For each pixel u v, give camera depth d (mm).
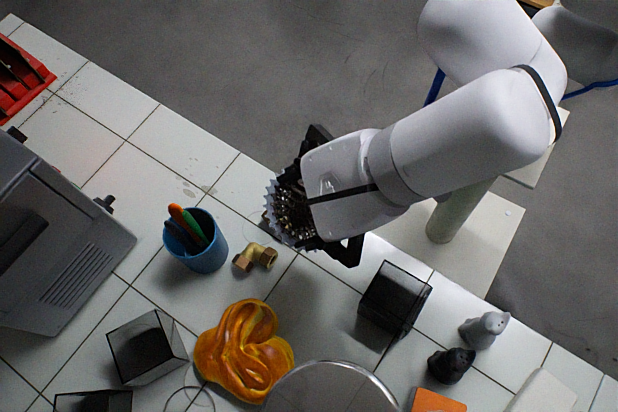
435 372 659
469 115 326
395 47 1979
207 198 810
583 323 1494
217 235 681
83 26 2120
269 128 1850
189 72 1983
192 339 715
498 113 312
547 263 1578
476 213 1649
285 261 757
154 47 2048
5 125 894
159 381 693
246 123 1865
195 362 677
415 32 2006
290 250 764
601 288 1535
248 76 1958
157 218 799
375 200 422
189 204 807
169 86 1959
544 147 330
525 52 355
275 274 749
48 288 637
